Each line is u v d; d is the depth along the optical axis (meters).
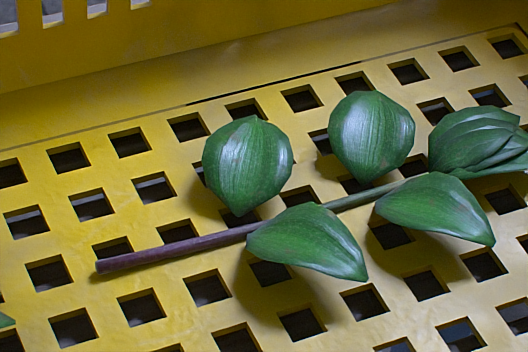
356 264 0.308
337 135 0.340
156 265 0.315
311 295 0.313
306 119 0.353
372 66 0.370
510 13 0.391
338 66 0.369
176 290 0.310
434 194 0.328
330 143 0.357
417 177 0.334
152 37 0.364
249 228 0.322
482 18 0.388
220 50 0.369
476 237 0.319
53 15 0.382
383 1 0.389
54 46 0.353
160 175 0.337
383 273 0.319
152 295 0.317
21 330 0.299
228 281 0.313
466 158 0.341
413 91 0.364
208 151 0.329
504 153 0.339
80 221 0.331
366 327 0.308
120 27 0.358
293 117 0.353
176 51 0.367
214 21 0.370
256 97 0.357
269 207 0.331
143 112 0.350
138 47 0.363
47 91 0.352
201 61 0.365
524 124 0.359
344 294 0.315
